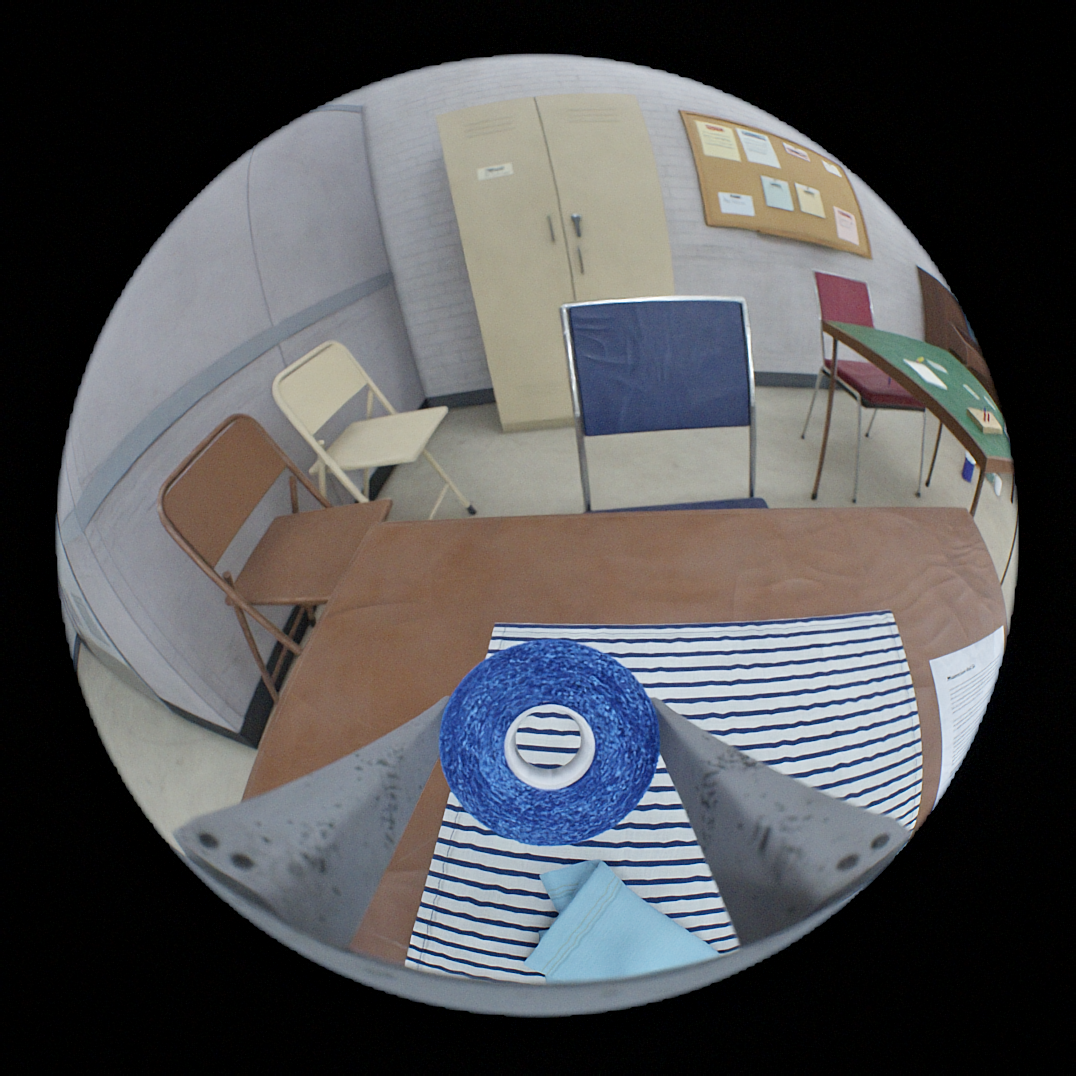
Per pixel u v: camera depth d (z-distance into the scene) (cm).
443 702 15.3
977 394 67.2
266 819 5.3
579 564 43.7
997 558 95.7
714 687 30.8
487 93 127.0
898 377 77.7
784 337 211.7
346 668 37.7
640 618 37.4
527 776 13.4
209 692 90.4
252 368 115.1
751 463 87.5
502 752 13.3
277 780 28.5
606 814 12.5
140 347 62.7
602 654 14.6
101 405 51.5
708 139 135.4
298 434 143.6
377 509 101.4
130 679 114.6
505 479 193.7
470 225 156.6
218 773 95.5
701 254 189.5
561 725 30.9
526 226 156.0
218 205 69.2
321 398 120.8
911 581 32.6
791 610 34.5
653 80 103.8
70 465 40.0
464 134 123.1
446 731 13.7
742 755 9.2
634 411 85.7
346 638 40.6
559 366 199.9
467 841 24.4
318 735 32.2
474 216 153.5
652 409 85.1
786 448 180.8
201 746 103.2
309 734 32.3
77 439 42.2
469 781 13.0
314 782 7.4
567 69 106.4
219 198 66.8
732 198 160.9
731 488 164.6
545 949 16.3
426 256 204.3
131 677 110.2
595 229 154.4
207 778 93.2
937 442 127.4
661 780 26.1
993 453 44.4
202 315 86.1
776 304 199.5
